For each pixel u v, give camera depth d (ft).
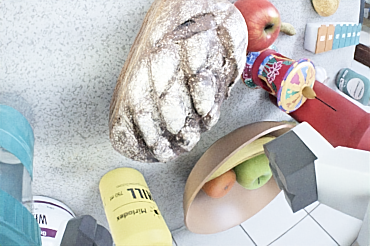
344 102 0.875
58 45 0.607
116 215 0.772
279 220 1.490
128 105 0.560
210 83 0.547
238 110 1.177
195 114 0.615
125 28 0.700
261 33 0.740
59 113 0.720
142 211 0.791
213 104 0.633
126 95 0.553
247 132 0.936
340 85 1.558
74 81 0.698
